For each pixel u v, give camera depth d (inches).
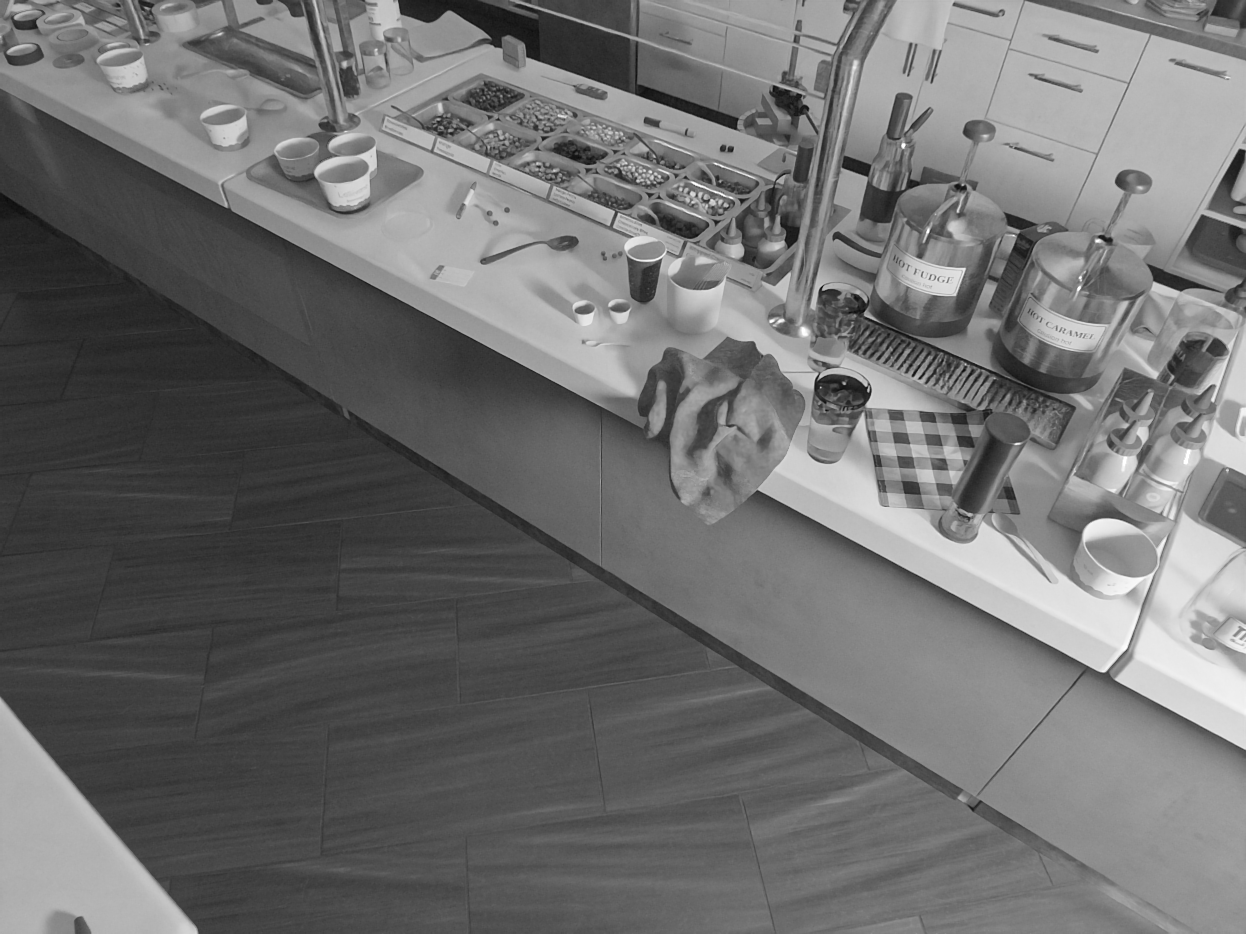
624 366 61.14
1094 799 62.75
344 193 71.47
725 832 73.33
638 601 88.04
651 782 76.09
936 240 57.75
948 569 51.16
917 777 76.83
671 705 81.06
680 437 57.64
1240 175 115.95
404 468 99.95
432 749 77.59
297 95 87.45
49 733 77.44
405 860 71.13
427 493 97.54
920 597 60.78
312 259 83.69
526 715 80.03
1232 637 44.04
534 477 83.59
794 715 80.67
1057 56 115.17
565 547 90.42
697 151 81.79
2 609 85.94
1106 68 112.54
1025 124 122.97
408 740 78.10
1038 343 57.85
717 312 63.19
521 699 81.09
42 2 102.17
